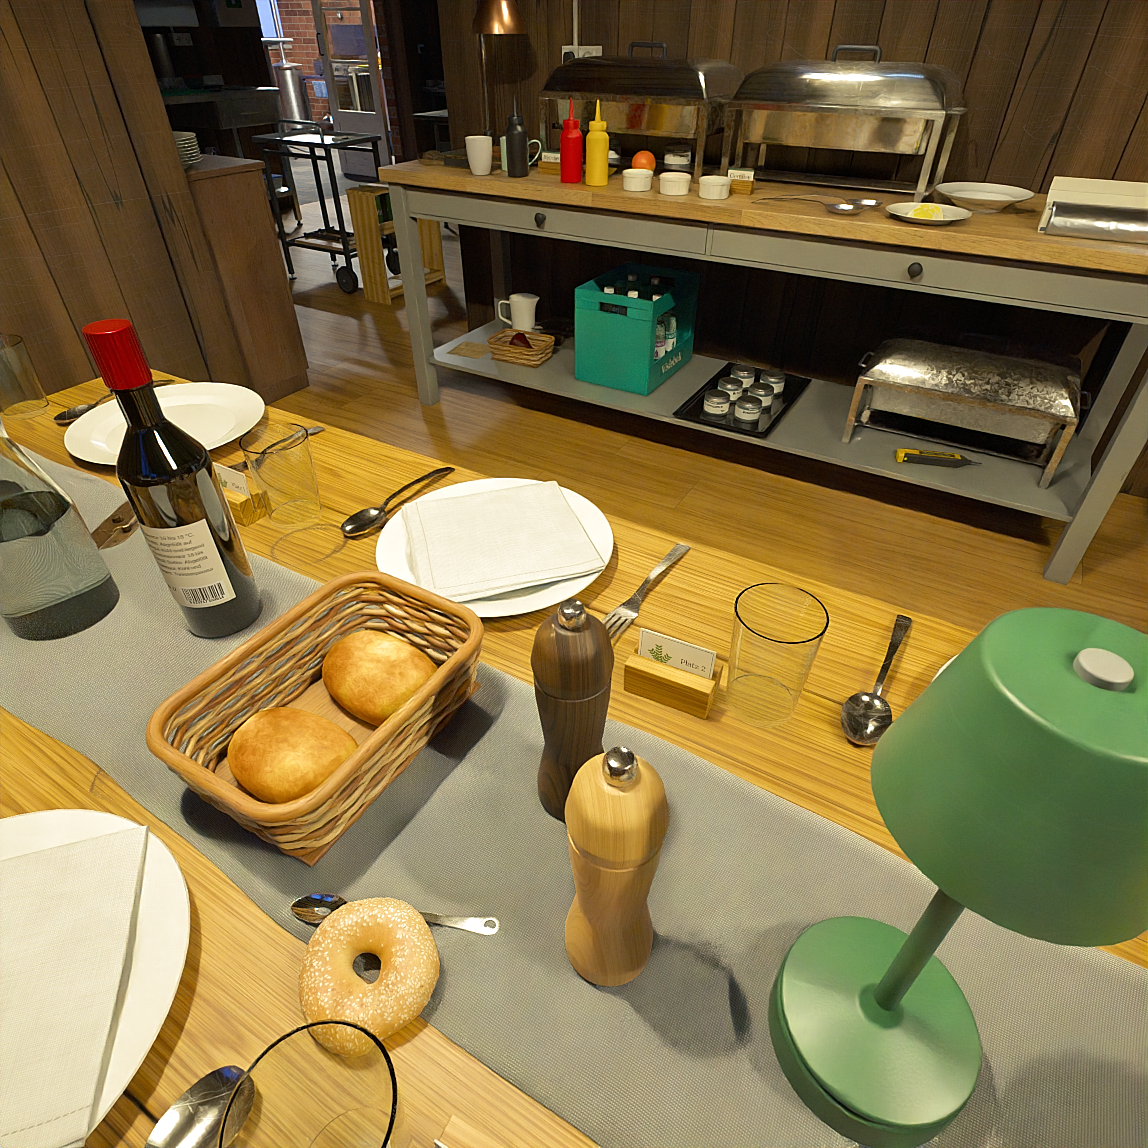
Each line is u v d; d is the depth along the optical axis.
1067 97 1.960
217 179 2.437
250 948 0.470
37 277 1.899
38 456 0.998
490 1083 0.411
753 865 0.516
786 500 2.334
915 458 2.113
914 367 2.034
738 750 0.600
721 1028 0.433
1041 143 2.038
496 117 2.823
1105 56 1.881
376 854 0.522
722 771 0.581
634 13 2.383
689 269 2.755
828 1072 0.381
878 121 1.869
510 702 0.639
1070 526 1.895
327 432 1.062
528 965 0.461
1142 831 0.218
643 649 0.641
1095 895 0.230
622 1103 0.402
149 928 0.464
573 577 0.758
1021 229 1.692
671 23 2.345
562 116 2.282
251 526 0.863
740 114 2.384
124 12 1.871
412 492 0.927
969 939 0.475
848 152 2.287
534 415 2.834
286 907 0.491
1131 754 0.209
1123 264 1.536
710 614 0.738
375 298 3.965
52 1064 0.397
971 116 2.084
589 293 2.395
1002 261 1.674
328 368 3.211
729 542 2.145
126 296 2.108
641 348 2.407
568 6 2.474
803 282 2.569
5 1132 0.372
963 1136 0.391
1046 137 2.026
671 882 0.506
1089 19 1.860
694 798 0.561
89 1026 0.411
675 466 2.511
